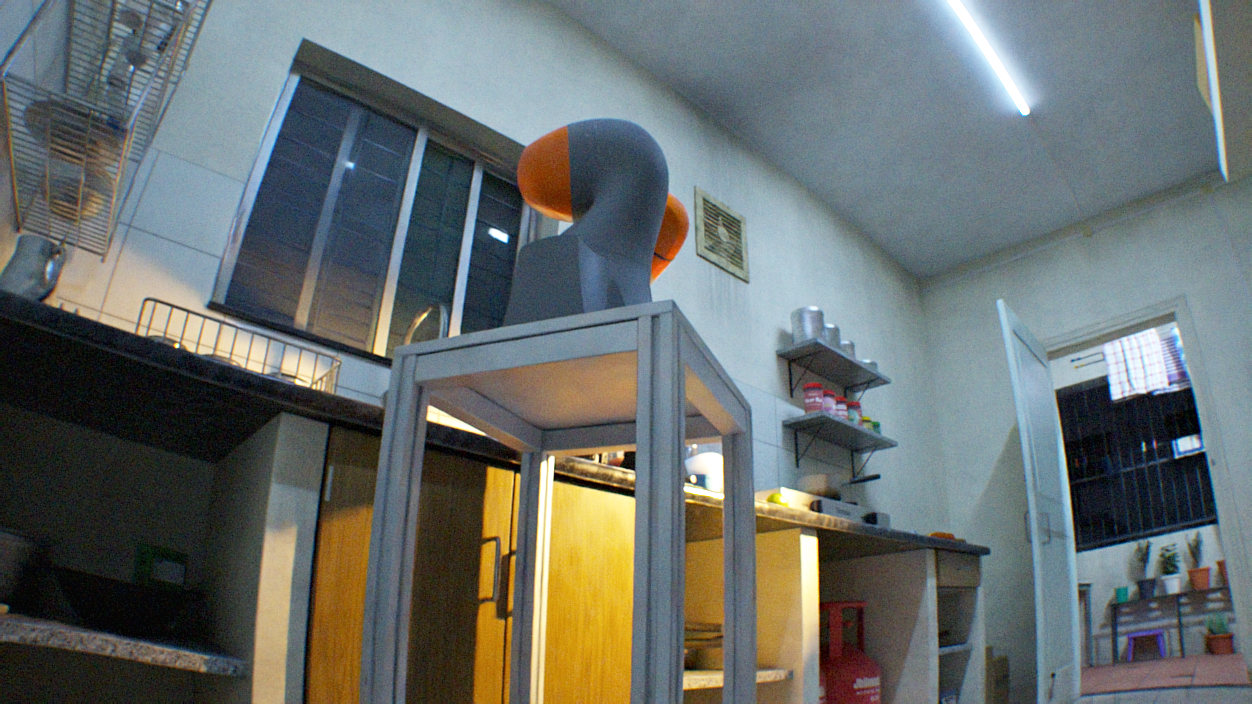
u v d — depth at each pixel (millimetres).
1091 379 5170
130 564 1157
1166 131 2821
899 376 3881
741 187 3177
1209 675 2828
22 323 675
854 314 3656
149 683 1105
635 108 2769
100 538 1124
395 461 815
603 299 908
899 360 3941
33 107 781
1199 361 2942
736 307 2872
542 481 1126
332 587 919
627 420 1095
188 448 1236
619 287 936
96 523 1127
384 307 1878
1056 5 2270
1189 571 3931
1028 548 3499
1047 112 2889
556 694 1124
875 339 3769
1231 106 1779
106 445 1184
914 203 3741
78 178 959
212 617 1085
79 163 923
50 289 761
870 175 3539
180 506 1273
